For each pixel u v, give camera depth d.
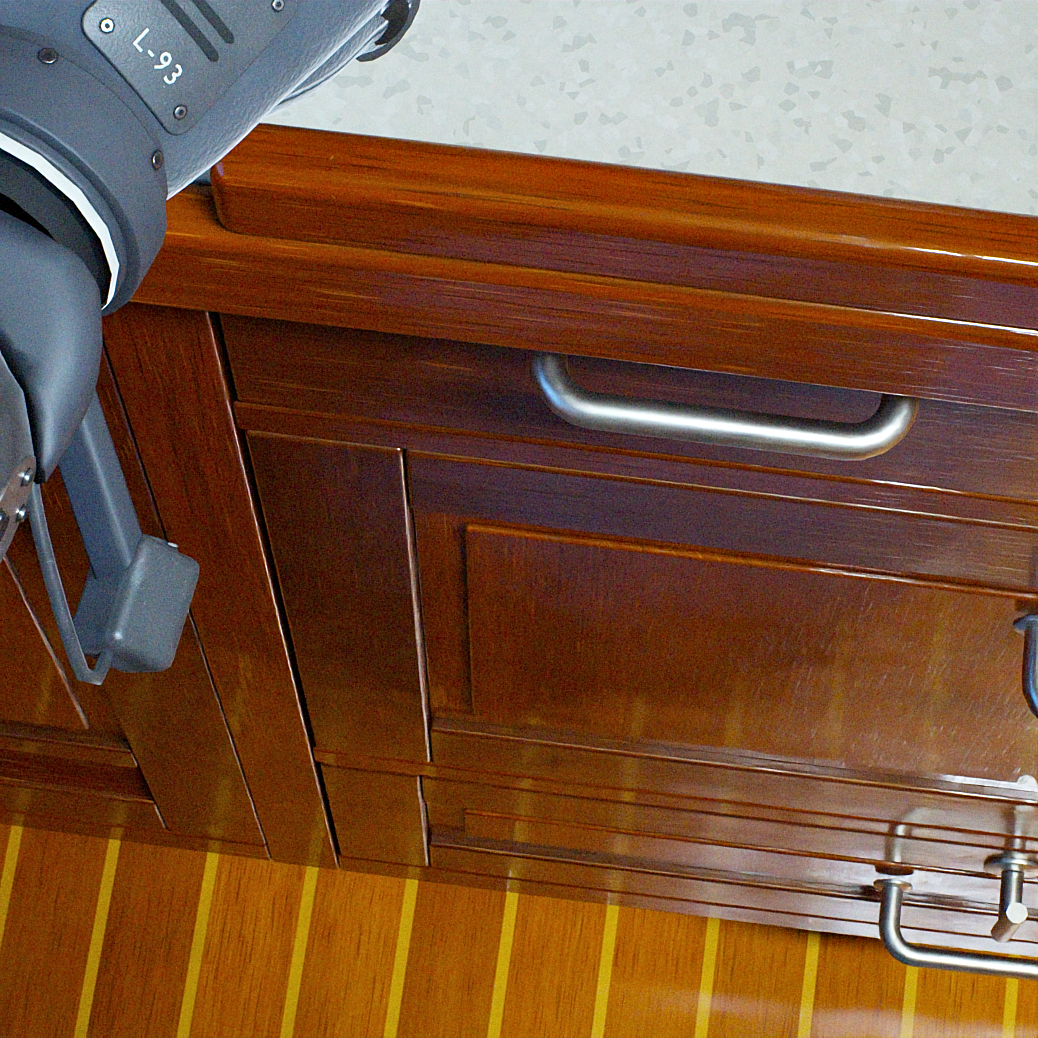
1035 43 0.680
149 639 0.571
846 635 0.995
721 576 0.954
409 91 0.674
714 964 1.504
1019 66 0.677
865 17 0.682
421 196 0.627
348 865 1.418
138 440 0.899
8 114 0.507
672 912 1.422
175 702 1.182
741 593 0.968
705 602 0.981
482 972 1.502
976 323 0.650
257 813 1.343
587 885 1.390
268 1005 1.495
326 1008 1.494
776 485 0.863
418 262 0.656
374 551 0.968
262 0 0.552
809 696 1.066
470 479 0.893
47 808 1.396
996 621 0.961
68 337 0.509
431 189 0.627
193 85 0.547
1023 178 0.666
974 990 1.499
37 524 0.550
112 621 0.567
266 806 1.325
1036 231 0.623
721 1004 1.496
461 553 0.976
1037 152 0.668
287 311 0.688
